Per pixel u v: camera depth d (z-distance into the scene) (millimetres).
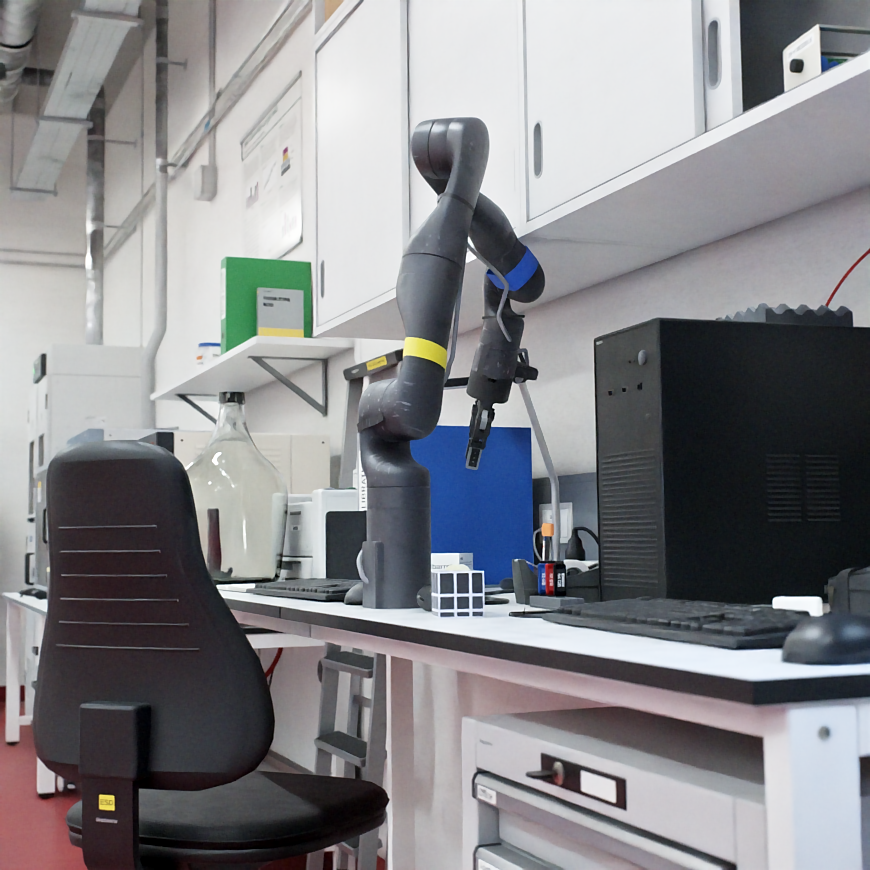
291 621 2138
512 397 3064
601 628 1408
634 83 1936
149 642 1939
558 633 1382
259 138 5199
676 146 1824
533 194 2233
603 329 2681
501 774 1406
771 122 1649
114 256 8492
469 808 1480
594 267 2528
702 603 1446
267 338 3996
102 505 1938
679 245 2345
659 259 2462
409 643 1660
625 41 1963
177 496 1907
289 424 4747
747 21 2207
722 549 1686
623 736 1343
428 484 1940
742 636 1161
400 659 3328
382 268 2908
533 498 2796
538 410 2941
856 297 1983
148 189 7227
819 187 1963
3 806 5138
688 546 1671
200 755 1905
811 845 940
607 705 2637
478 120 2034
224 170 5746
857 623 1027
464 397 3318
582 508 2600
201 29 6231
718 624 1216
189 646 1921
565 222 2162
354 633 1853
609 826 1189
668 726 1409
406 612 1808
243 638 1923
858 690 961
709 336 1705
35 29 6834
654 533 1682
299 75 4683
